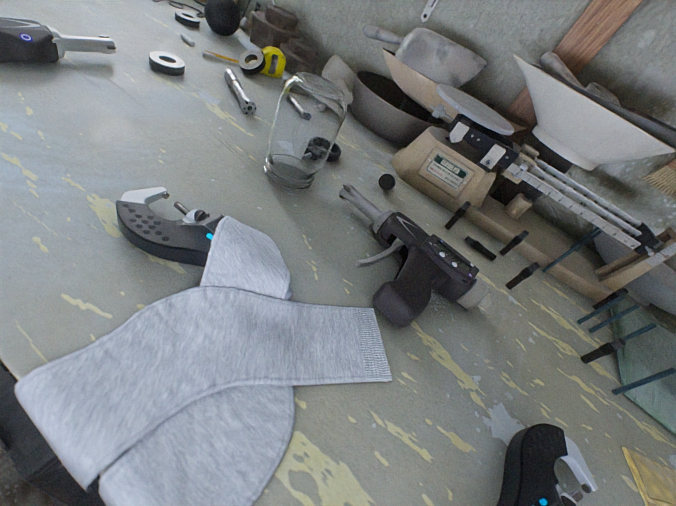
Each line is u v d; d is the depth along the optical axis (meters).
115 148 0.336
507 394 0.315
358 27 0.753
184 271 0.268
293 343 0.259
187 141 0.394
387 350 0.294
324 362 0.258
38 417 0.173
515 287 0.463
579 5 0.550
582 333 0.449
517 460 0.250
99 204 0.280
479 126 0.548
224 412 0.206
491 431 0.278
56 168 0.288
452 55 0.578
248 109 0.497
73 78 0.391
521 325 0.404
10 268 0.216
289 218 0.369
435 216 0.517
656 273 0.639
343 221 0.407
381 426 0.243
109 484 0.163
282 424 0.214
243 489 0.183
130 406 0.187
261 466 0.194
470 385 0.304
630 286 0.603
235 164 0.400
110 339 0.209
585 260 0.588
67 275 0.228
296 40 0.714
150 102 0.421
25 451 0.257
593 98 0.445
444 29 0.667
